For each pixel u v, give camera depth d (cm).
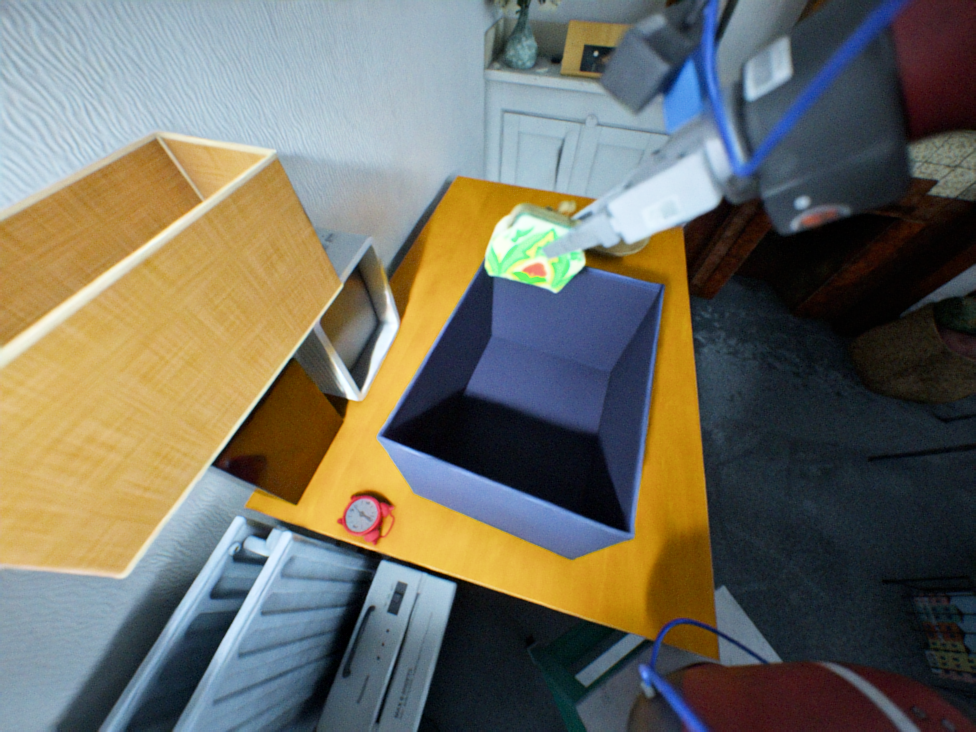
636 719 27.3
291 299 41.2
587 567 55.5
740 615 57.0
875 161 15.3
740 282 204.8
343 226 74.0
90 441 25.1
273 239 36.8
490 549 56.6
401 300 88.2
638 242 103.7
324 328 60.8
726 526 127.6
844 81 15.5
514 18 140.9
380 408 70.6
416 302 88.0
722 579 117.9
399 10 75.5
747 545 124.1
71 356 23.1
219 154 36.9
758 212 152.7
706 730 13.3
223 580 53.9
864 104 15.3
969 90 14.0
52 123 30.7
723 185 21.1
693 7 19.8
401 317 84.9
